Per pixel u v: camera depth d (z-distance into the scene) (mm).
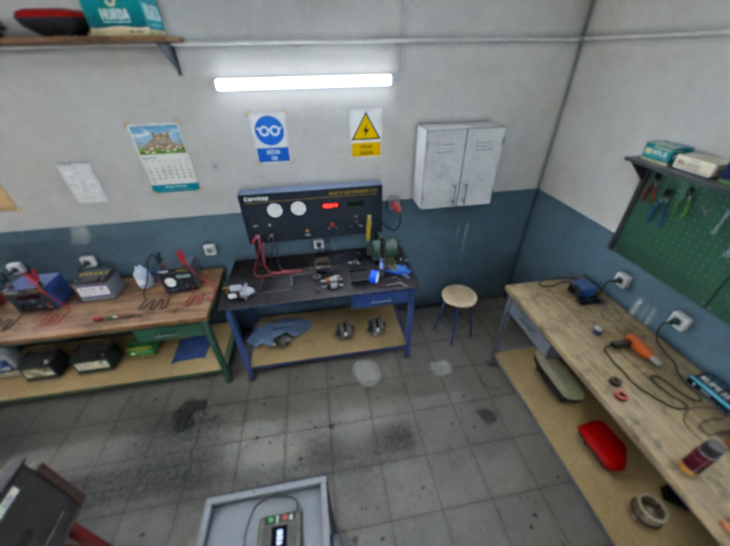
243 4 1823
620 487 1862
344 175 2495
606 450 1927
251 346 2813
